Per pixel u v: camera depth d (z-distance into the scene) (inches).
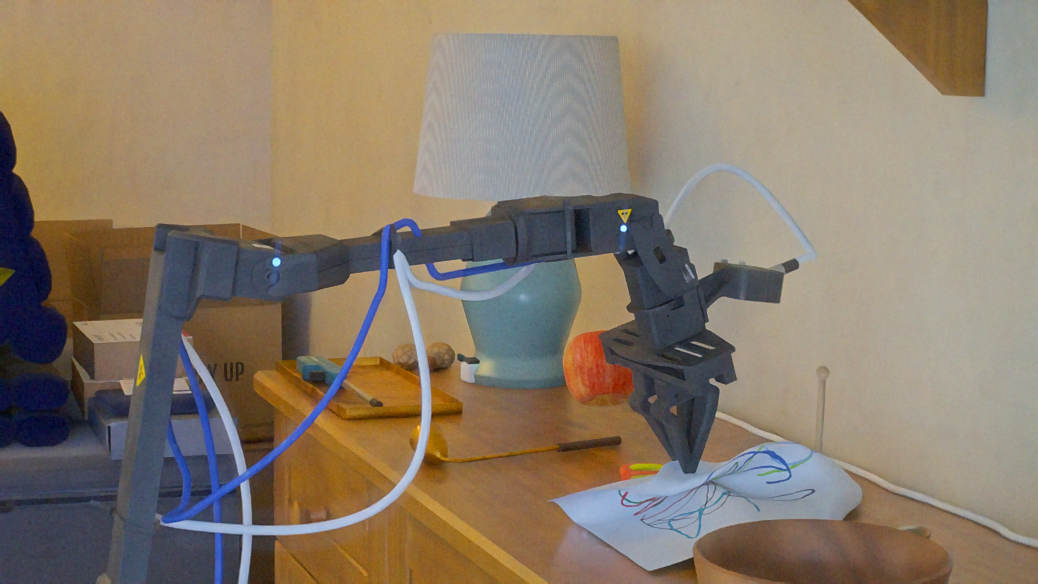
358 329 130.12
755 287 56.95
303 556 80.57
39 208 146.87
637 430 73.16
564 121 78.34
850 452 68.65
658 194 83.64
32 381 109.57
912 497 62.16
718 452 69.33
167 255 49.55
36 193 146.62
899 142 64.79
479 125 78.45
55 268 147.57
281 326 151.46
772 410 74.27
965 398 61.47
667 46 82.18
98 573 109.89
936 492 63.27
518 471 65.76
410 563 65.92
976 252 60.61
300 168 143.99
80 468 108.66
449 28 109.82
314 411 52.42
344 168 132.18
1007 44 58.45
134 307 135.61
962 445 61.71
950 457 62.41
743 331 76.41
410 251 52.34
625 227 54.74
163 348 49.95
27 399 109.60
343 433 71.66
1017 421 58.71
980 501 60.77
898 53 64.58
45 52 145.32
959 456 61.89
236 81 151.22
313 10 139.01
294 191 145.98
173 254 49.55
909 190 64.31
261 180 153.12
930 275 63.25
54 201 147.23
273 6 150.91
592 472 65.77
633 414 76.36
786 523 49.43
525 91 77.99
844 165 68.39
